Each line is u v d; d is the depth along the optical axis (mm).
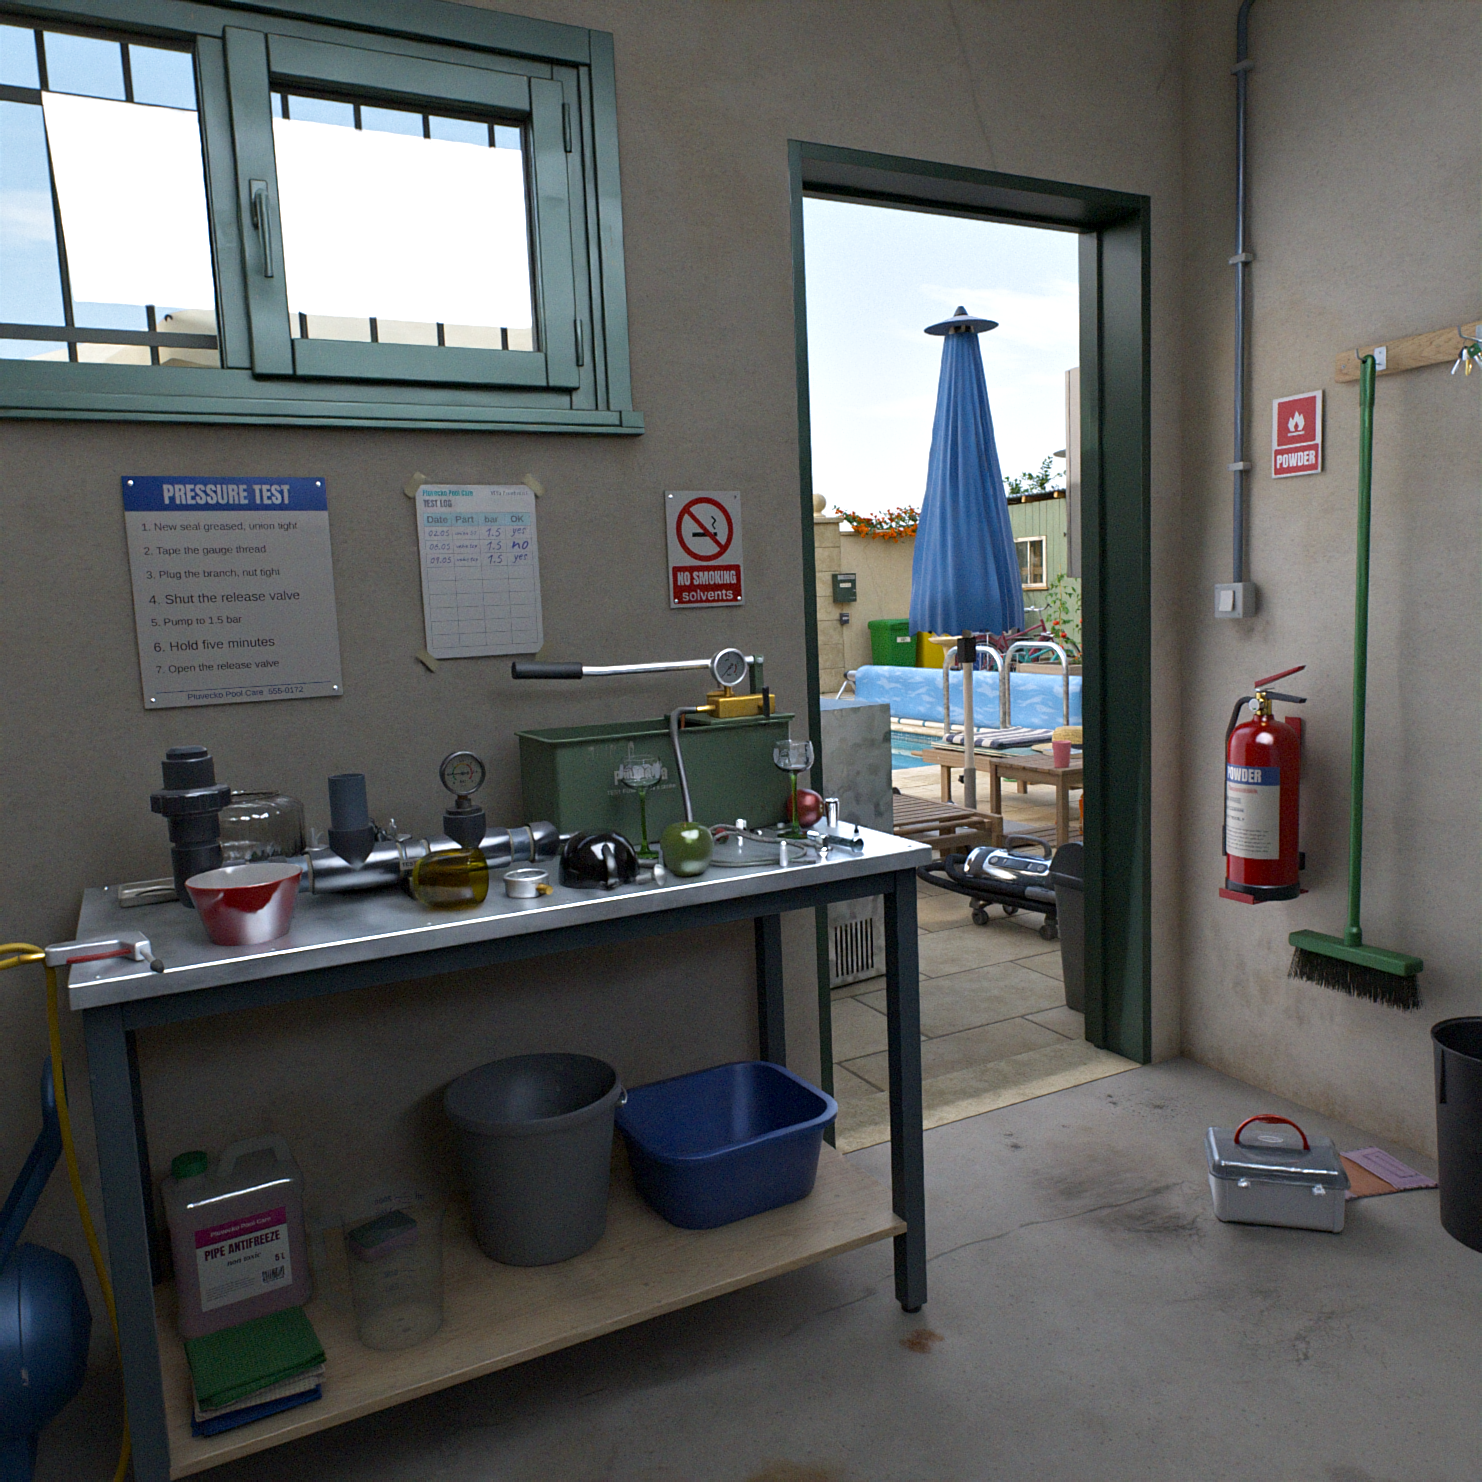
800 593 2378
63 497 1780
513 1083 2056
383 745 2028
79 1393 1862
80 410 1752
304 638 1947
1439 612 2302
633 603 2215
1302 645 2578
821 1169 2137
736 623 2318
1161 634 2844
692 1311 2007
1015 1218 2259
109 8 1757
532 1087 2066
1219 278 2680
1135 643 2834
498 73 2002
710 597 2278
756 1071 2249
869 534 14768
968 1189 2376
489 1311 1748
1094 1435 1673
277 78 1867
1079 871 3242
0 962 1391
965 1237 2200
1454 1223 2119
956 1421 1713
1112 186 2654
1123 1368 1813
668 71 2156
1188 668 2862
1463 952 2322
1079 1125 2636
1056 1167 2450
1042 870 4048
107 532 1811
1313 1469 1592
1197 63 2679
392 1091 2087
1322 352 2471
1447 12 2184
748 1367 1854
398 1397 1577
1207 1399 1737
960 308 5342
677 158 2179
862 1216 1969
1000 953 3909
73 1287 1665
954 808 4870
